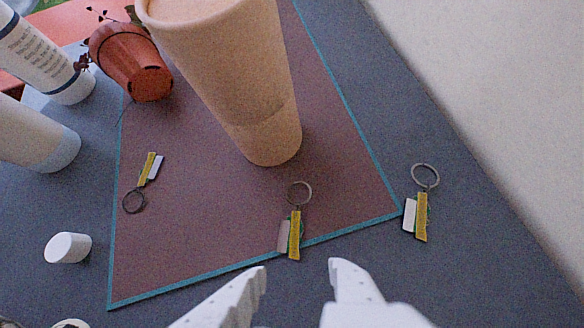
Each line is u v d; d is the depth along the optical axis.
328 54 0.306
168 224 0.237
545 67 0.156
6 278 0.245
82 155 0.301
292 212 0.219
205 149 0.269
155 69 0.272
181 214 0.240
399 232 0.204
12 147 0.246
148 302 0.213
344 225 0.210
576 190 0.161
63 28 0.524
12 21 0.261
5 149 0.244
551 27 0.146
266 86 0.147
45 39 0.295
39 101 0.362
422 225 0.199
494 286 0.178
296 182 0.232
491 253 0.187
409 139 0.238
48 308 0.225
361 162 0.232
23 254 0.254
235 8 0.101
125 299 0.213
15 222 0.274
